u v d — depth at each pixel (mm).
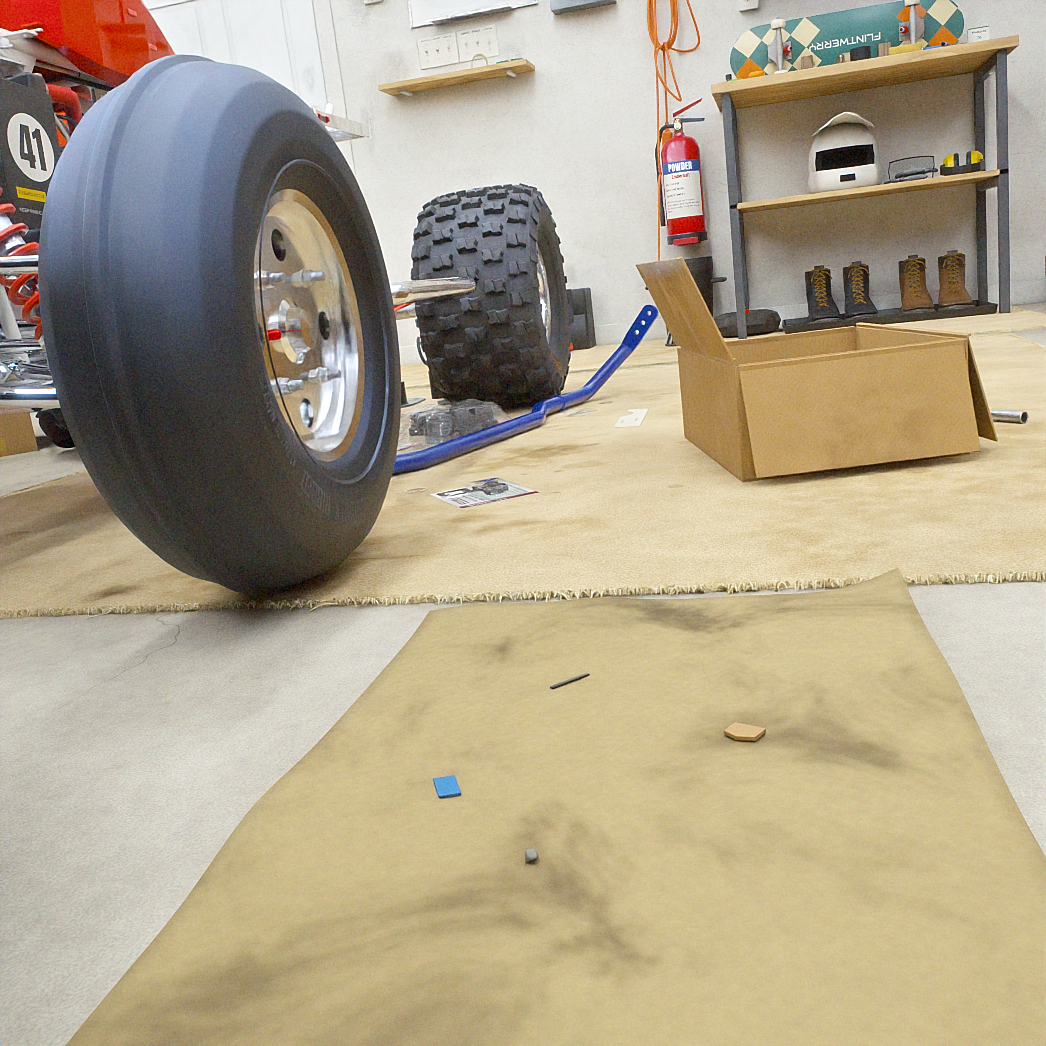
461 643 828
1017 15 3509
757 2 3668
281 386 974
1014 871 450
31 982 472
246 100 880
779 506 1166
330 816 567
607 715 669
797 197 3427
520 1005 405
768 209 3813
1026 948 401
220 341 801
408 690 742
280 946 462
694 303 1317
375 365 1154
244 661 878
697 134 3854
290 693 792
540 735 649
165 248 778
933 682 638
